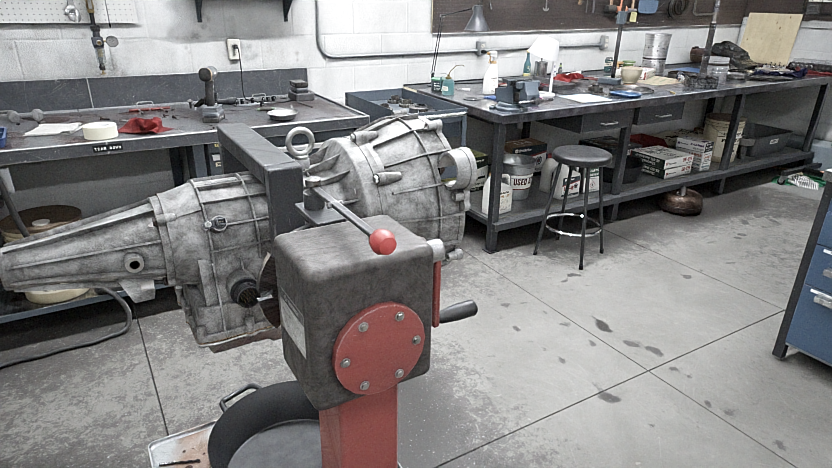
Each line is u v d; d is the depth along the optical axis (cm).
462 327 275.8
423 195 120.4
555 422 216.7
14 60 287.3
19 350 253.0
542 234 382.3
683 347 264.2
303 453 154.6
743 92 424.4
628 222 405.0
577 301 301.0
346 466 88.3
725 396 233.0
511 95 320.9
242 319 112.0
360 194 117.0
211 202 108.0
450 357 253.2
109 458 196.9
